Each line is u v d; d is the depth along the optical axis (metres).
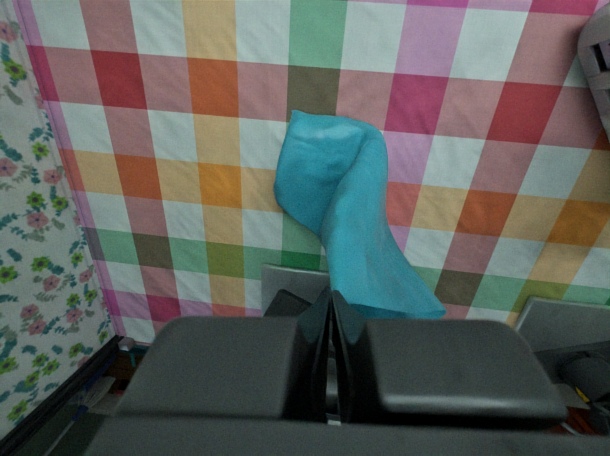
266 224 0.359
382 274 0.189
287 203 0.279
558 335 0.374
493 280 0.359
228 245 0.379
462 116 0.283
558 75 0.260
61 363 0.382
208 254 0.388
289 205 0.283
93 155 0.343
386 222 0.259
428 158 0.304
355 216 0.172
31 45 0.297
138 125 0.321
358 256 0.158
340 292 0.131
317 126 0.235
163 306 0.440
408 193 0.323
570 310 0.356
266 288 0.391
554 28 0.246
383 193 0.213
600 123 0.273
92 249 0.406
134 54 0.290
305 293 0.388
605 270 0.338
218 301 0.424
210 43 0.279
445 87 0.274
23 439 0.328
